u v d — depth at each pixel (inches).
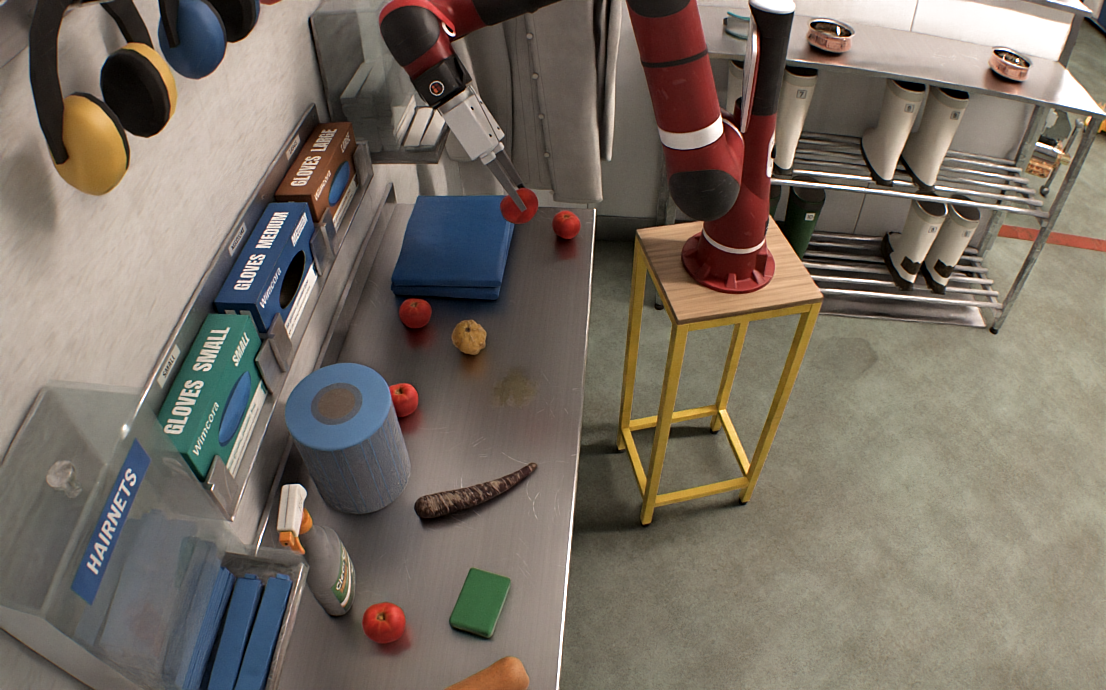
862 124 95.25
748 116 46.20
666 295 59.54
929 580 76.28
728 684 70.40
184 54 27.08
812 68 80.38
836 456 88.54
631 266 112.81
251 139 39.87
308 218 42.31
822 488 85.57
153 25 28.40
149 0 27.68
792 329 103.24
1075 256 114.41
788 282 60.24
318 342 53.42
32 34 18.22
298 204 41.78
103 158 21.58
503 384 54.04
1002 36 80.54
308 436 41.86
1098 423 89.32
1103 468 84.19
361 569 44.41
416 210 64.66
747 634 73.97
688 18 38.72
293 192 42.68
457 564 44.60
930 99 79.77
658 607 76.68
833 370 97.90
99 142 21.18
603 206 112.35
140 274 30.30
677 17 38.55
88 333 26.77
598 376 98.46
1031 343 100.21
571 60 66.45
